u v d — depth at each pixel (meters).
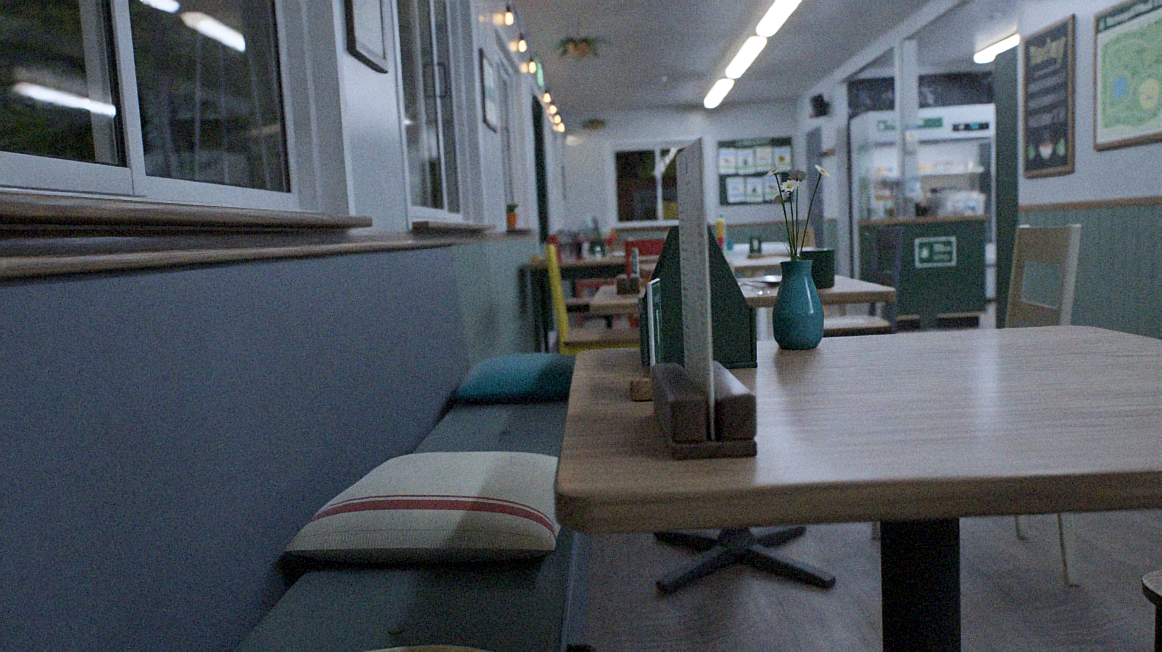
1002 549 2.436
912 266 7.139
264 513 1.240
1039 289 5.134
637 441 0.691
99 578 0.855
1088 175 4.558
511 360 2.549
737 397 0.621
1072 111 4.657
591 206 11.755
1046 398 0.766
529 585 1.170
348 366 1.701
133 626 0.899
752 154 11.601
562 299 4.253
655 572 2.406
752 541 2.424
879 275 4.123
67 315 0.864
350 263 1.809
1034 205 5.140
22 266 0.785
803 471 0.582
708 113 11.575
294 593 1.186
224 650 1.075
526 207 6.312
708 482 0.569
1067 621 1.991
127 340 0.962
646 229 11.752
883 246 4.102
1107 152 4.374
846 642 1.948
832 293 2.029
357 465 1.671
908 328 7.231
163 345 1.035
